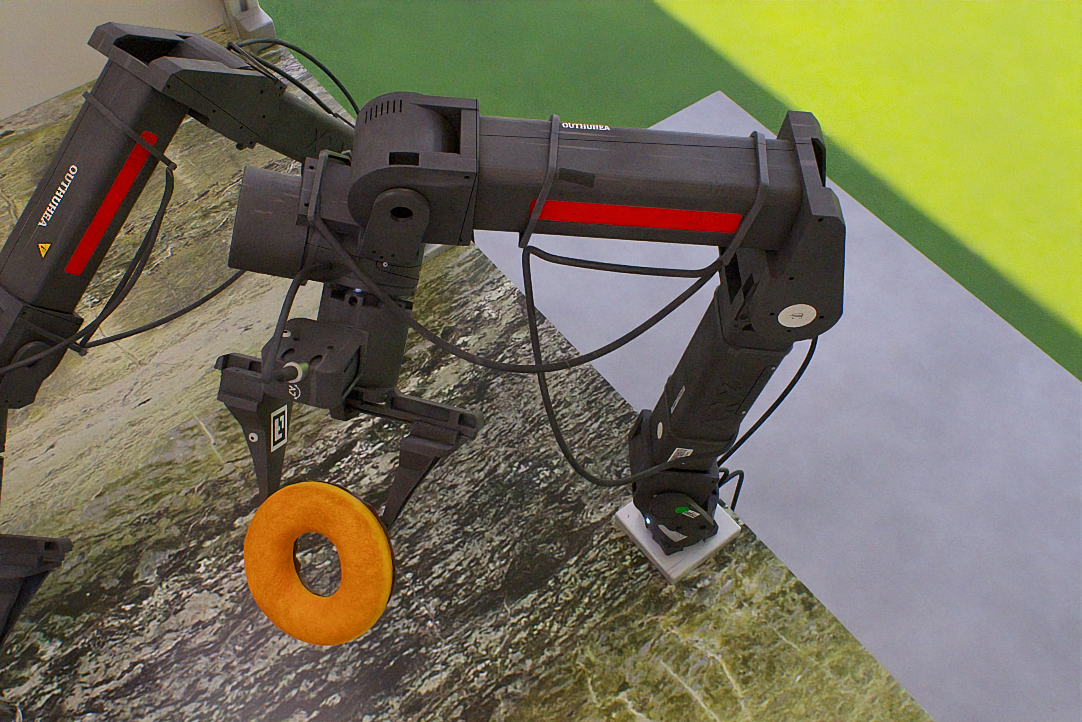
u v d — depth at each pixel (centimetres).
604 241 220.6
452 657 93.1
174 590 96.9
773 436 193.5
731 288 71.2
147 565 98.3
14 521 101.0
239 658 93.2
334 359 58.8
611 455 104.6
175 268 118.7
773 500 186.1
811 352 87.6
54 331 82.0
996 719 164.3
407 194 58.2
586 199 60.3
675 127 239.9
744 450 191.9
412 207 58.9
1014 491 186.8
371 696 91.2
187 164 128.0
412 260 62.5
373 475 103.5
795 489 187.3
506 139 60.4
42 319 80.4
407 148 58.2
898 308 210.0
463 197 59.4
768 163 62.0
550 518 100.7
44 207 79.5
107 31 79.1
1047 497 186.0
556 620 95.0
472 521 100.6
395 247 61.6
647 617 95.1
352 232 62.7
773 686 91.4
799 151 62.3
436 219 60.7
